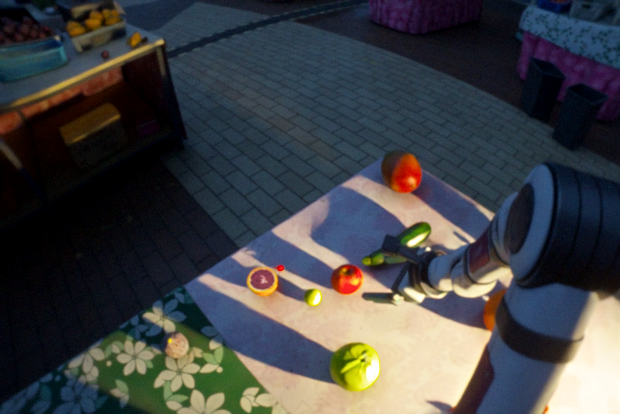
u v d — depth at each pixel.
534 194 0.165
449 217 0.956
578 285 0.150
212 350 0.690
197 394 0.618
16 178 2.080
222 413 0.594
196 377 0.644
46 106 2.716
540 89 2.709
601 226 0.138
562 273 0.149
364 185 1.047
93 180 2.105
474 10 5.026
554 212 0.148
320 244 0.895
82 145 1.983
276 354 0.692
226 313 0.757
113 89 3.028
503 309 0.191
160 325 0.724
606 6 2.628
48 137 2.474
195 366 0.662
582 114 2.343
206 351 0.688
